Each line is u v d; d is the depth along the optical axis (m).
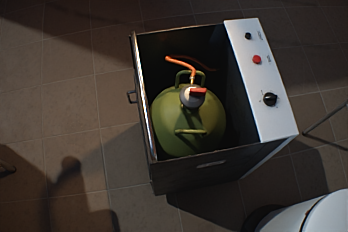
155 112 1.141
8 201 1.512
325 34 1.941
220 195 1.555
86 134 1.660
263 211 1.448
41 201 1.522
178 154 1.129
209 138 1.105
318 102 1.751
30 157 1.606
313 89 1.781
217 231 1.488
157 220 1.506
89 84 1.767
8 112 1.699
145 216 1.512
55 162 1.601
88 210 1.515
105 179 1.576
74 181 1.567
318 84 1.795
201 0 2.004
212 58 1.216
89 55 1.837
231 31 0.986
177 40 1.060
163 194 1.463
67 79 1.778
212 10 1.974
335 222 0.835
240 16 1.963
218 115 1.116
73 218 1.497
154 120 1.140
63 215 1.501
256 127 0.946
